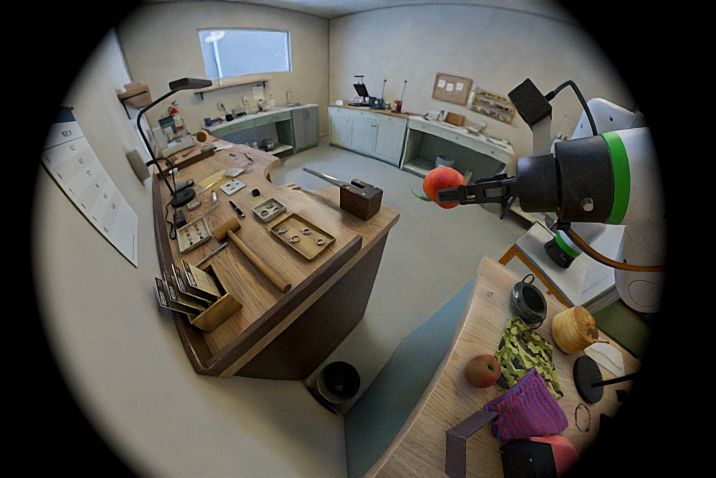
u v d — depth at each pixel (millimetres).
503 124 1873
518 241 586
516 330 280
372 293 1337
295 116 2717
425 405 222
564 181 111
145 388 85
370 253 539
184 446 72
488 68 1543
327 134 4182
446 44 1653
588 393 152
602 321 833
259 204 517
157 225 381
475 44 1432
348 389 869
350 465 235
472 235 1834
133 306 142
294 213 496
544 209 151
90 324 68
